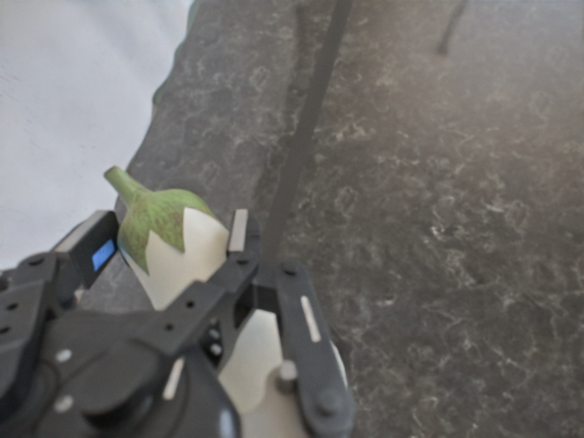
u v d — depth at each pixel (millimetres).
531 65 500
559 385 393
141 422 64
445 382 405
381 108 507
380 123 501
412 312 430
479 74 505
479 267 435
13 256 373
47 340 81
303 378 72
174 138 530
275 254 467
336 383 71
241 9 582
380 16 549
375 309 435
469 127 485
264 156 506
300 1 574
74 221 433
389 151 488
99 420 59
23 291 88
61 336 82
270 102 529
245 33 568
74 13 371
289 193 487
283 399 75
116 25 430
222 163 510
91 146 442
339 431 62
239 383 121
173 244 134
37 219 379
